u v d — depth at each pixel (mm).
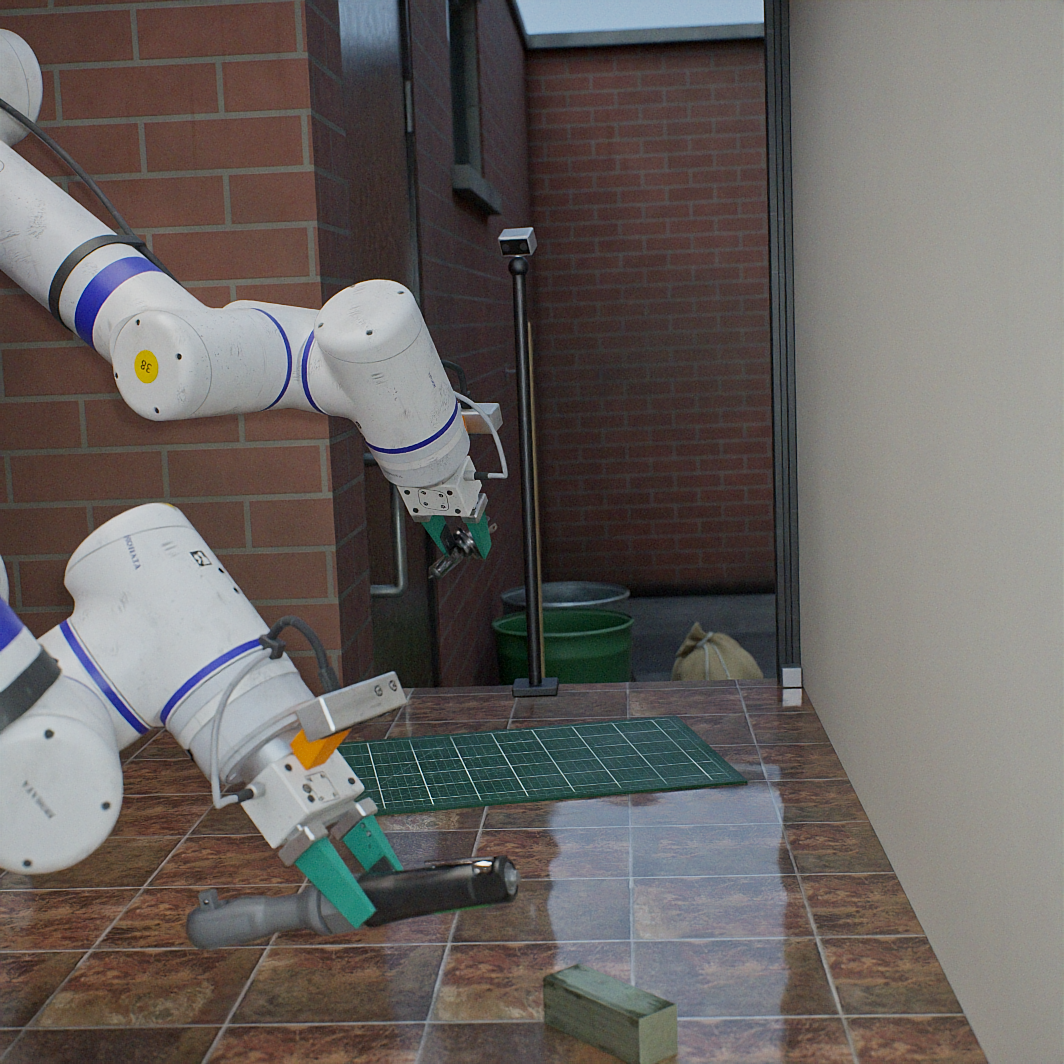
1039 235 875
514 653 4215
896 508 1367
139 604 1141
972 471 1063
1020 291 920
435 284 3631
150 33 2208
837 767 1776
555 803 1685
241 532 2294
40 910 1430
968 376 1066
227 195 2232
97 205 2243
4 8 2214
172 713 1136
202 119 2220
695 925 1334
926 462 1224
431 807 1679
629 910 1373
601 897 1407
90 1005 1223
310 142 2216
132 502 2296
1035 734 918
